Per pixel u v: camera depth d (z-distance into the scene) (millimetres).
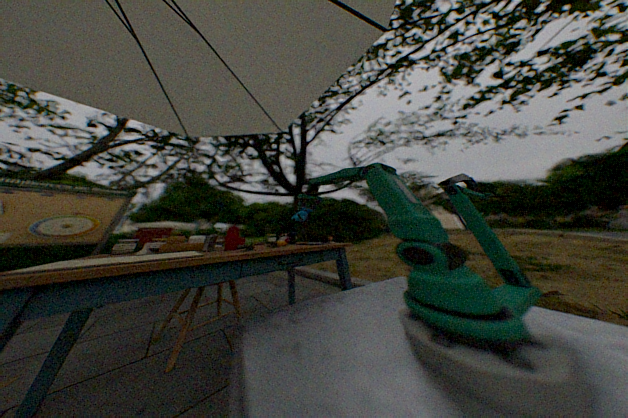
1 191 1292
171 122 1081
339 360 205
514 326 176
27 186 1372
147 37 685
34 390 455
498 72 2767
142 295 356
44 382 468
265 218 24700
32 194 1384
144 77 823
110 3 595
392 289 455
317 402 155
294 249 623
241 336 262
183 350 688
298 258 662
